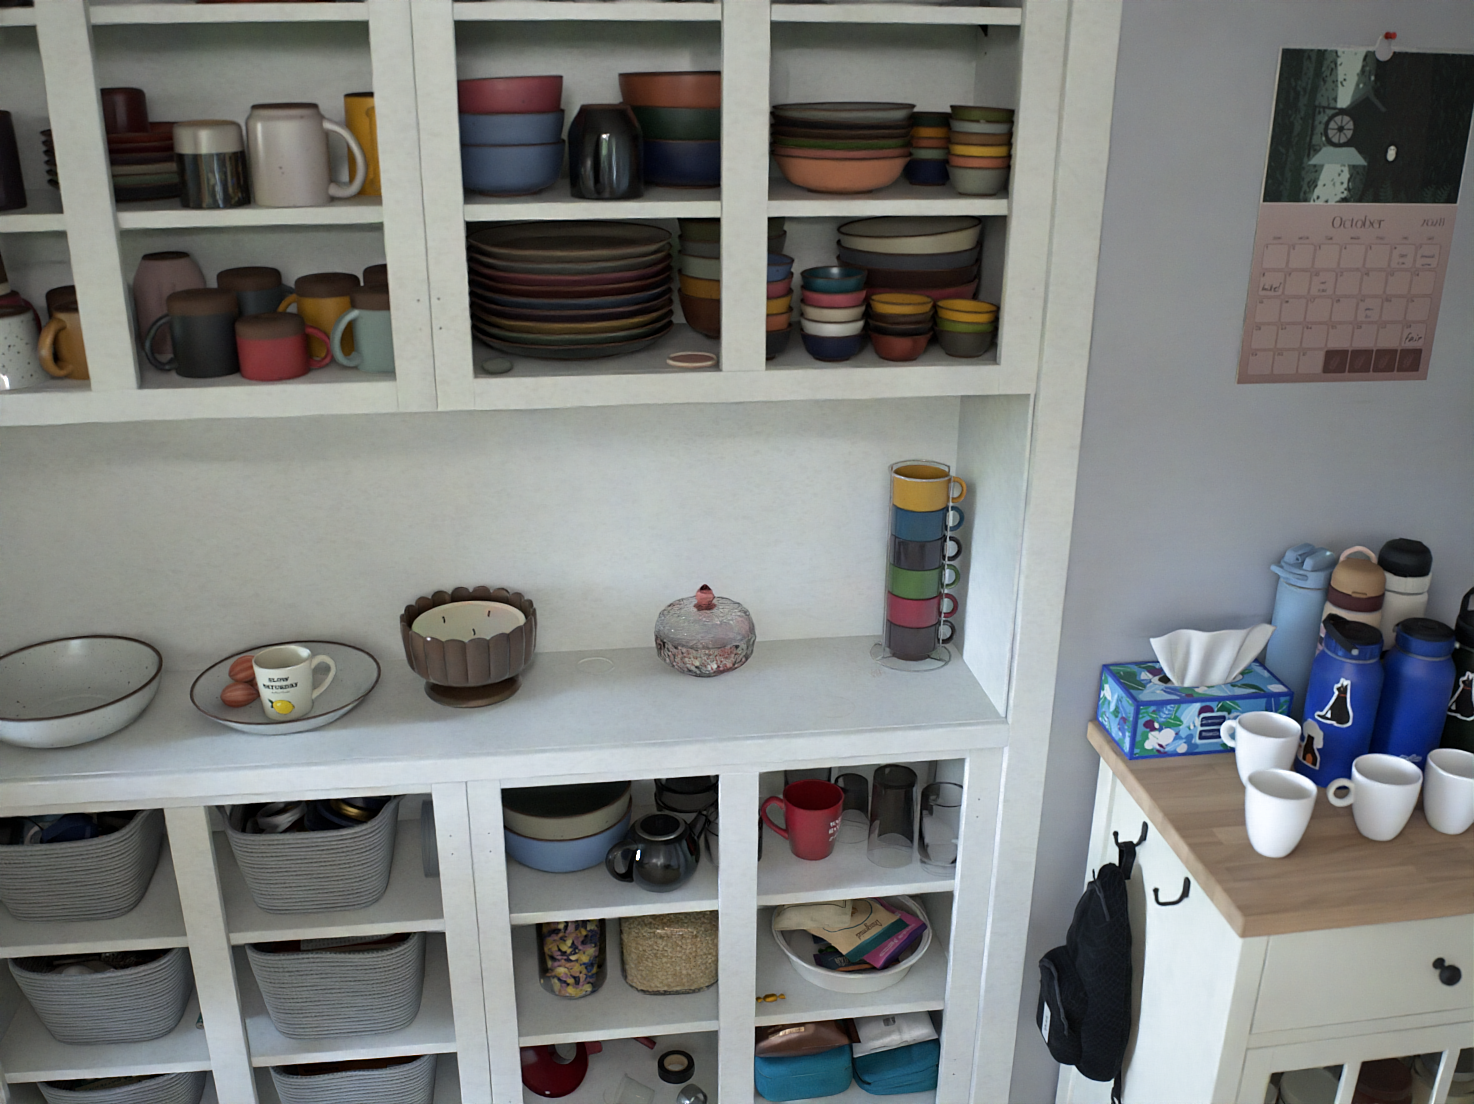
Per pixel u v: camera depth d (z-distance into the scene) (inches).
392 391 65.21
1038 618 74.11
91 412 63.52
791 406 80.78
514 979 79.42
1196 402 71.49
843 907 85.83
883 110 64.79
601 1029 82.04
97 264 61.14
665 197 66.20
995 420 75.75
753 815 76.82
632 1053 92.11
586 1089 88.88
